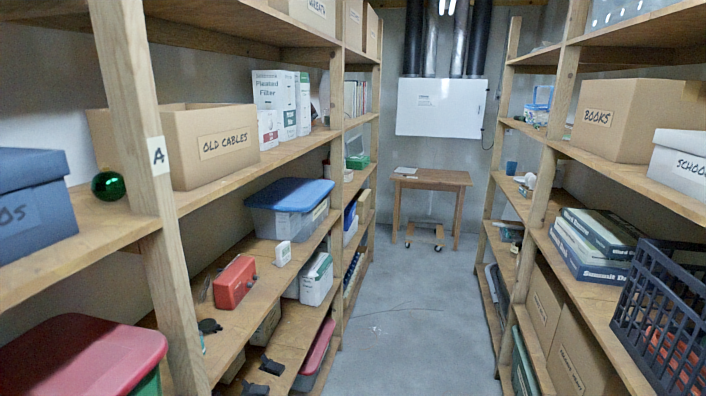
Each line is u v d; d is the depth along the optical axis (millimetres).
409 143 3710
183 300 616
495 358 2063
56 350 577
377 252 3389
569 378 1106
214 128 734
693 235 1086
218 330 889
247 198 1395
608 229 1175
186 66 1011
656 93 914
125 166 528
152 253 577
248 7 759
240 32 1121
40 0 465
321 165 2422
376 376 1930
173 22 917
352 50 1688
